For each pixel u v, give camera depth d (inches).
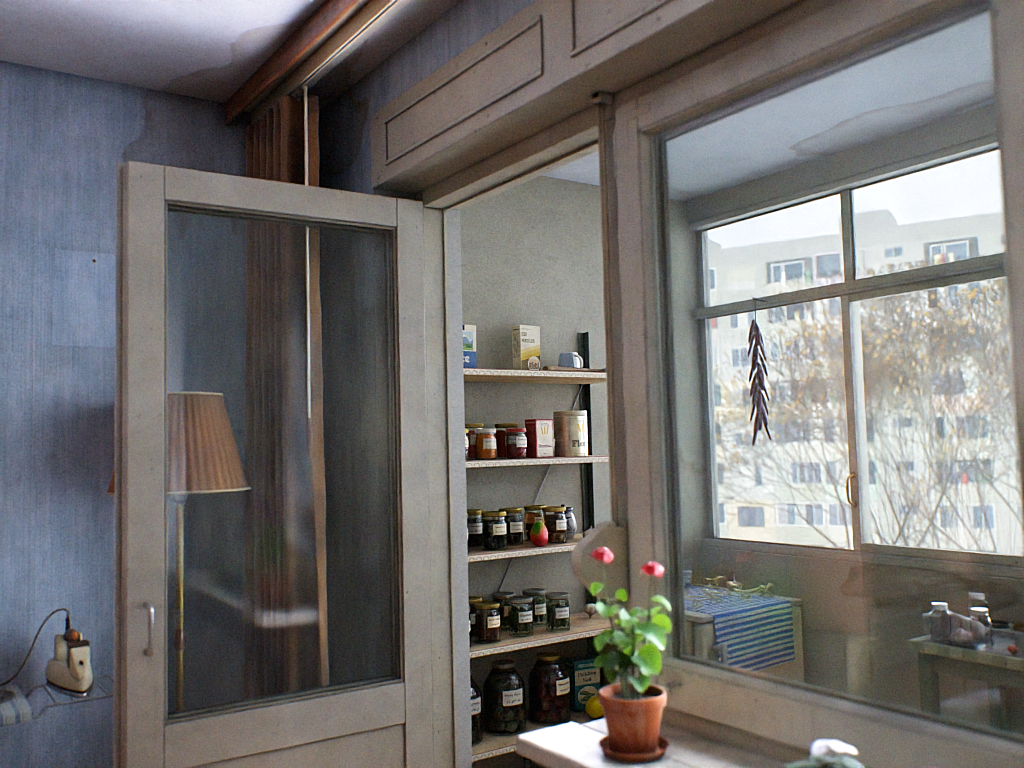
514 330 137.05
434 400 107.57
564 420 135.03
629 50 71.00
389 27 97.47
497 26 86.23
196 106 115.32
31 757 100.00
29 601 100.95
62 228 105.53
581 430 135.22
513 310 140.81
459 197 105.02
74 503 104.20
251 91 108.78
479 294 137.47
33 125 104.57
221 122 116.99
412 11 94.03
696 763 64.45
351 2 85.84
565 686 129.84
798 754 63.15
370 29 96.27
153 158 111.87
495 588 135.38
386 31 98.39
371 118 107.47
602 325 150.77
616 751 66.01
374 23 90.66
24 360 102.35
